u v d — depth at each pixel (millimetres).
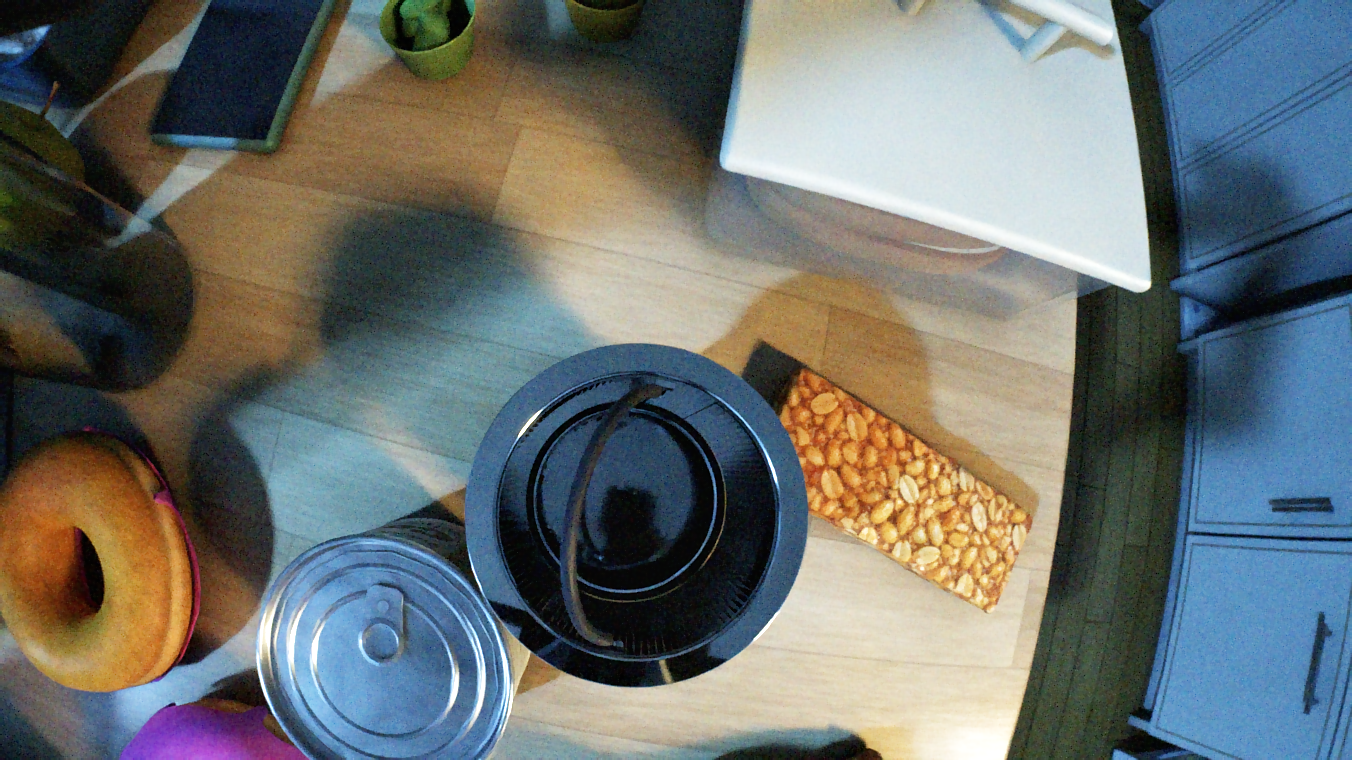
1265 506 747
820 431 214
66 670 145
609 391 181
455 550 172
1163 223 1114
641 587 212
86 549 187
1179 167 1063
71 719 171
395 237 224
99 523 157
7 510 150
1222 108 931
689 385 156
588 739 200
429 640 153
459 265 225
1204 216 981
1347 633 518
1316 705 526
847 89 166
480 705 151
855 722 211
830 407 215
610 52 247
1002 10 181
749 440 160
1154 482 1004
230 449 203
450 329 221
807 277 238
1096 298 1053
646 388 147
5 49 179
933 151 166
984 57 175
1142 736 912
